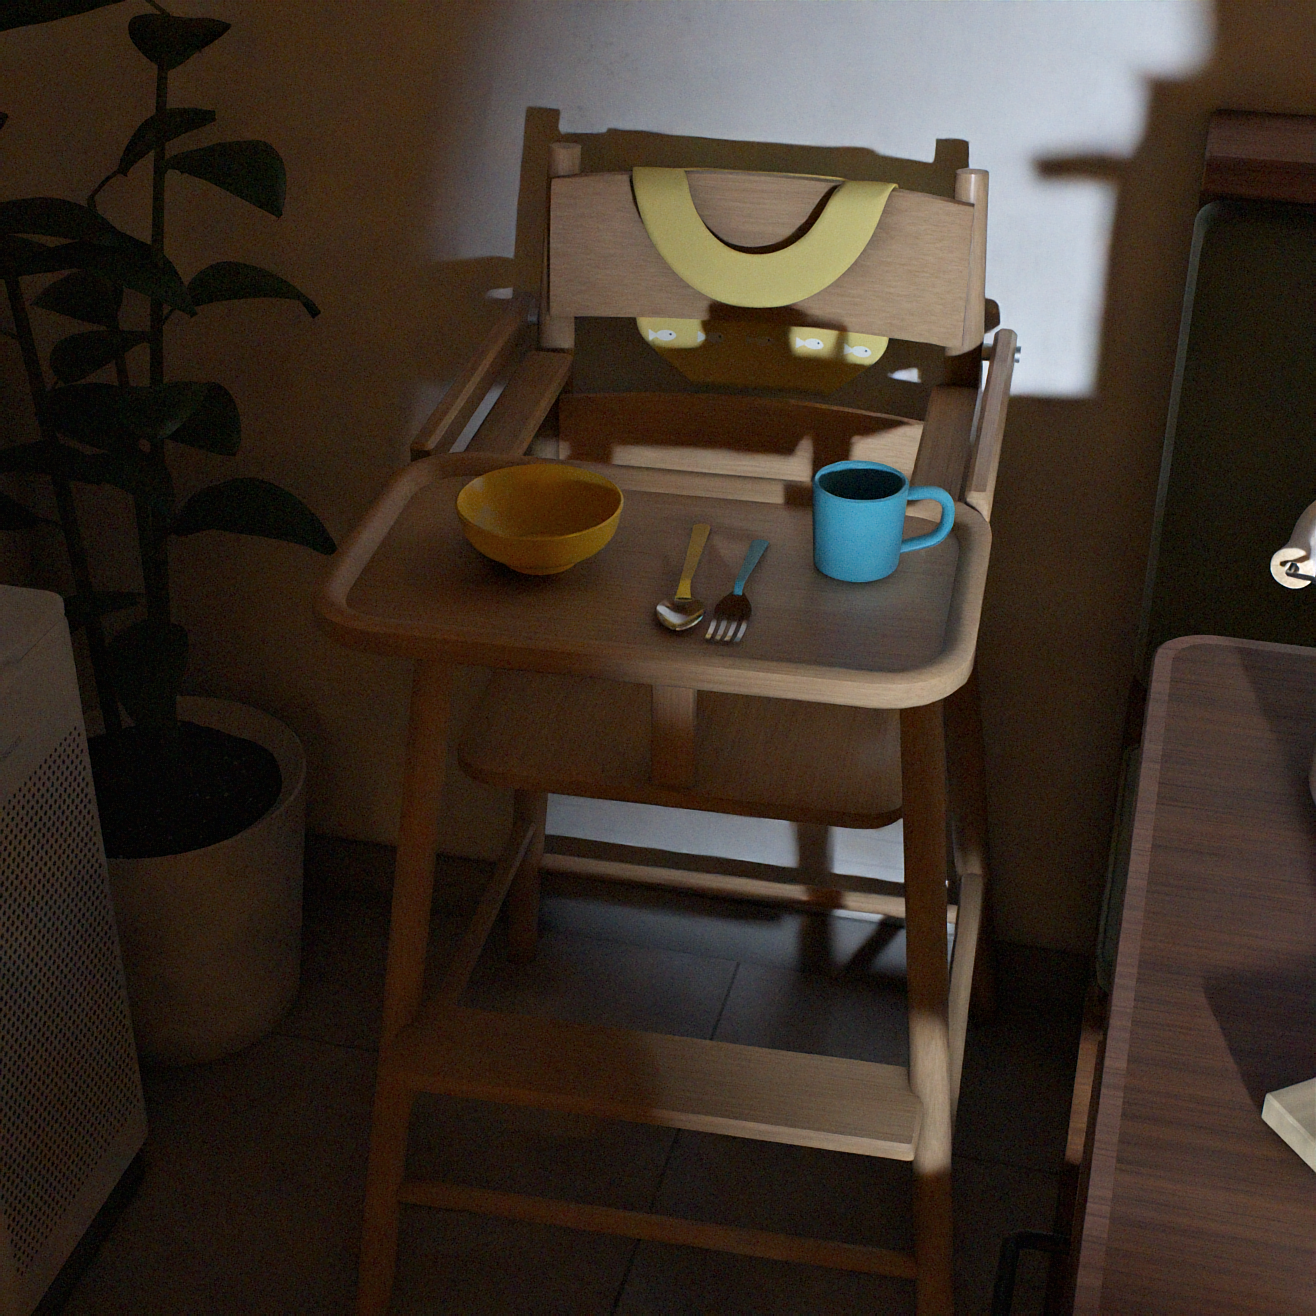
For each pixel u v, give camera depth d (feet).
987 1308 6.059
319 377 6.633
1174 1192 3.132
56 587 7.310
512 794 7.264
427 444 5.134
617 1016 7.117
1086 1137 3.380
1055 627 6.427
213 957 6.654
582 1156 6.569
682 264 5.665
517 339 5.810
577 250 5.742
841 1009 7.146
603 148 6.027
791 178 5.614
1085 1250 3.038
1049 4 5.527
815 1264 5.611
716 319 5.795
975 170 5.533
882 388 6.180
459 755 5.373
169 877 6.407
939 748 4.977
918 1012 5.235
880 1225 6.326
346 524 6.882
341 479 6.801
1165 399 5.982
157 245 5.723
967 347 5.661
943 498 4.649
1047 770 6.685
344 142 6.216
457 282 6.351
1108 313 5.899
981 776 6.404
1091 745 6.600
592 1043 5.497
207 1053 6.879
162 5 6.144
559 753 5.344
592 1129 6.668
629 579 4.686
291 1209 6.384
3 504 6.129
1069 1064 6.916
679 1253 6.235
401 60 6.046
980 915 6.750
